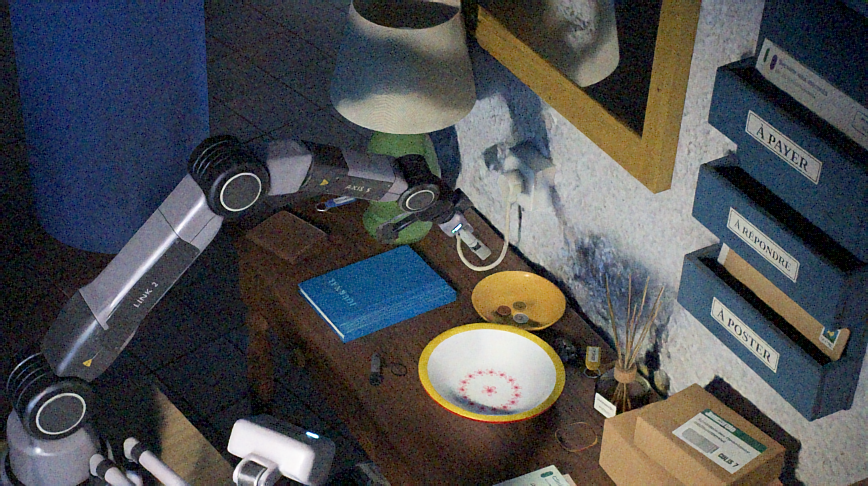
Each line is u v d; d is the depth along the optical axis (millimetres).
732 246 2177
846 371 2113
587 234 2628
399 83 2586
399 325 2661
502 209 2855
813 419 2138
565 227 2683
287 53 4910
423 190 2179
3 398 3713
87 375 2078
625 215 2514
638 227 2492
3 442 2517
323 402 3704
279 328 2829
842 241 2073
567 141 2604
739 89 2074
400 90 2591
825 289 2035
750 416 2373
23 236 4189
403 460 2433
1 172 4413
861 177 1922
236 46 4941
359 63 2605
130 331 2070
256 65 4859
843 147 1996
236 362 3810
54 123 3940
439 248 2823
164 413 2568
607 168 2523
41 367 2076
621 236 2541
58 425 2081
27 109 4007
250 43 4956
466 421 2485
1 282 4042
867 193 1926
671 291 2461
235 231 2859
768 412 2332
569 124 2585
